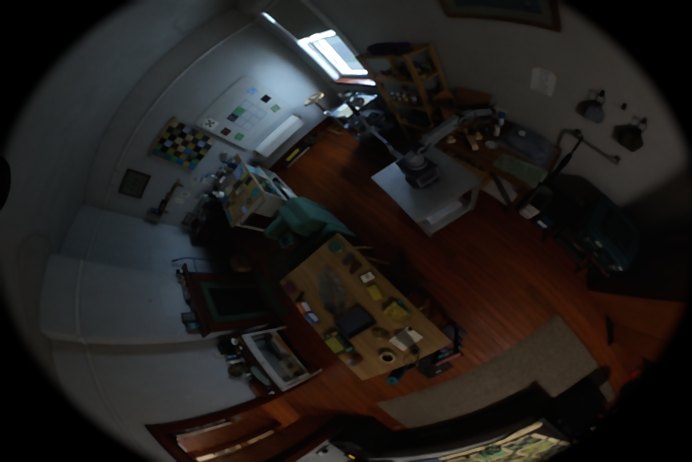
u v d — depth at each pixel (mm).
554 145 832
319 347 2000
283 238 2059
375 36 862
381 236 2085
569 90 354
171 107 1471
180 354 1196
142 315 1090
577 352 628
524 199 1449
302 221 1647
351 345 1142
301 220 1656
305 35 1154
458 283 1577
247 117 2233
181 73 1148
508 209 1403
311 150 3079
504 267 1408
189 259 2559
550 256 1195
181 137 1878
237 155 2600
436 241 1796
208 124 1982
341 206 2443
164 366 920
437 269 1713
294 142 3066
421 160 986
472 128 1137
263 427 1445
